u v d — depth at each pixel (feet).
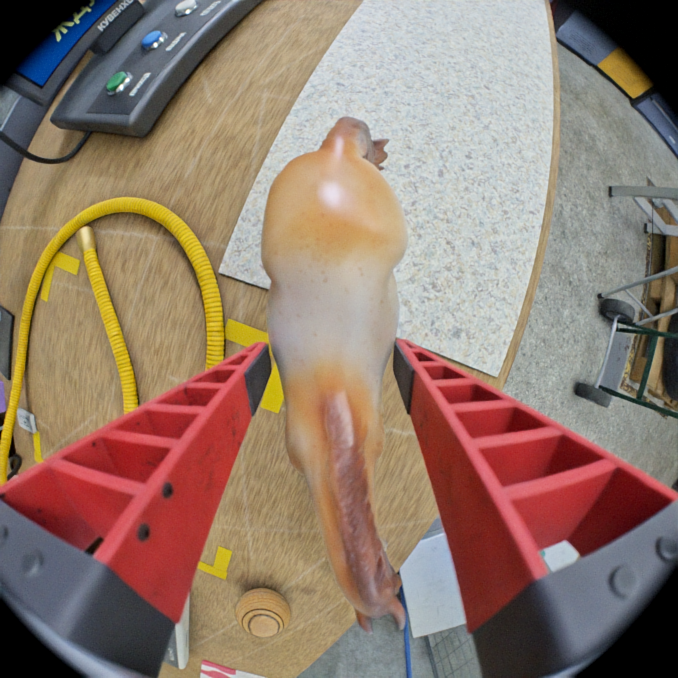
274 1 0.571
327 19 0.584
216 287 0.665
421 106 0.615
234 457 0.226
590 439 3.719
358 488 0.254
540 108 0.590
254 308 0.692
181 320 0.699
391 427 0.713
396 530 0.747
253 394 0.281
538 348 3.594
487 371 0.684
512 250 0.650
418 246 0.659
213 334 0.656
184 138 0.647
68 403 0.740
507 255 0.652
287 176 0.284
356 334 0.291
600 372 3.271
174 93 0.598
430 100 0.611
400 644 2.924
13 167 0.613
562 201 3.340
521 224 0.642
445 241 0.655
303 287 0.277
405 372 0.282
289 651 0.847
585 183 3.269
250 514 0.753
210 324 0.654
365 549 0.226
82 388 0.731
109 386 0.726
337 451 0.264
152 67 0.501
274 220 0.275
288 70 0.617
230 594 0.802
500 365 0.682
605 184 3.236
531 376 3.637
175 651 0.713
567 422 3.696
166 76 0.522
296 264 0.270
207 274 0.647
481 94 0.599
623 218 3.283
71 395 0.736
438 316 0.674
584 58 2.724
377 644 2.895
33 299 0.687
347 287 0.273
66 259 0.686
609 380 3.583
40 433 0.763
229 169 0.656
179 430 0.196
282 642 0.837
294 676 0.888
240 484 0.742
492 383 0.695
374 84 0.611
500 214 0.642
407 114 0.620
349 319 0.285
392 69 0.601
